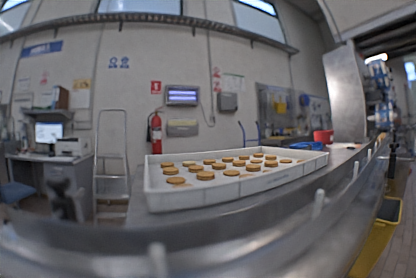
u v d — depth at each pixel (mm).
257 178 298
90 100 1825
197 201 260
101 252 114
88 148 1671
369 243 240
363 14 1031
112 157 1436
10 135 1376
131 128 1980
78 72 1811
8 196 599
